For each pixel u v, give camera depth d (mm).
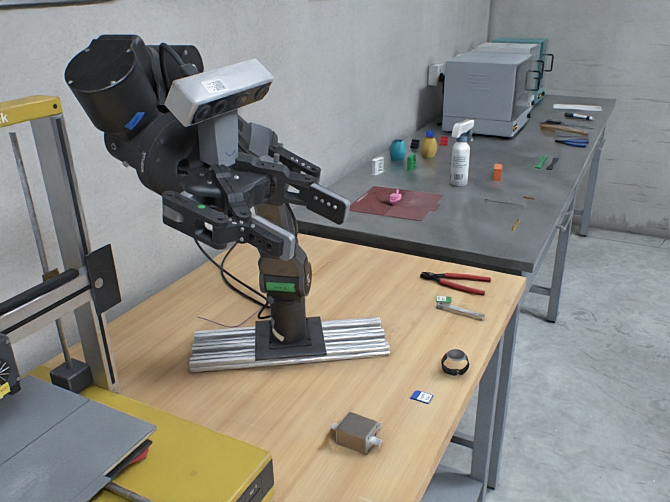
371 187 1971
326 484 833
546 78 3426
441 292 1322
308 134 1856
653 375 2306
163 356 1119
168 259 1389
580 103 3123
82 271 794
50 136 739
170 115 508
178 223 456
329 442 907
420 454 881
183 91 427
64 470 677
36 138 753
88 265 786
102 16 1110
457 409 970
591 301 2824
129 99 482
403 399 995
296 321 1081
